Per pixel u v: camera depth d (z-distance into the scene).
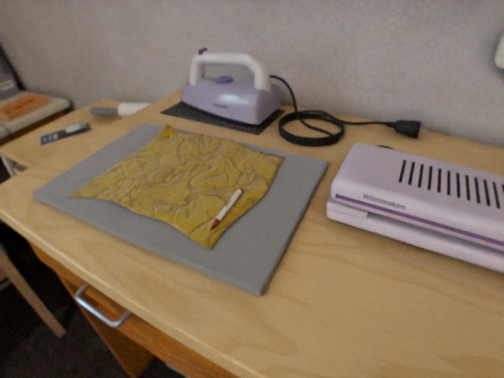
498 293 0.322
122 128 0.709
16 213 0.463
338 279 0.353
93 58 1.087
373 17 0.598
